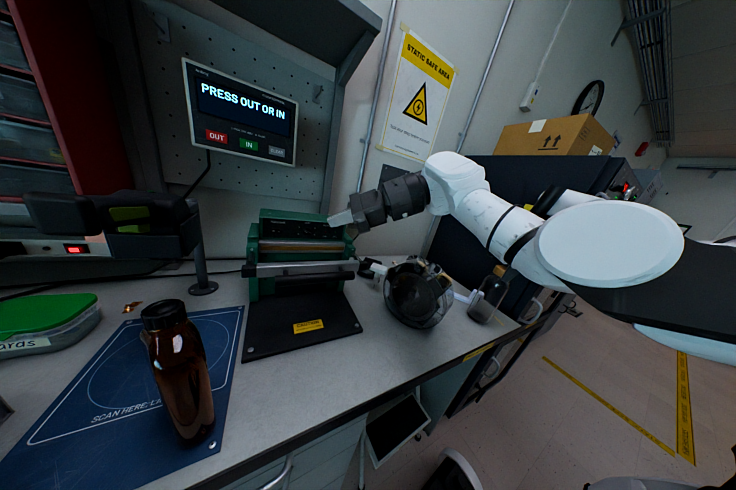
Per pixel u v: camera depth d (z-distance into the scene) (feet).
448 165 1.032
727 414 5.321
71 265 1.576
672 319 0.395
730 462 4.061
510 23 2.597
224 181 1.825
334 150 2.106
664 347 8.096
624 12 3.577
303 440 0.934
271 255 1.556
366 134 2.345
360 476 2.542
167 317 0.615
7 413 0.767
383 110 2.316
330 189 2.274
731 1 3.494
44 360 0.958
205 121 1.365
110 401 0.866
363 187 2.637
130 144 1.522
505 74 2.925
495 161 2.673
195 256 1.496
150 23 1.279
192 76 1.250
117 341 1.107
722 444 4.417
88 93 1.112
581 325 8.310
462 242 3.112
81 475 0.675
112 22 1.181
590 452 3.645
